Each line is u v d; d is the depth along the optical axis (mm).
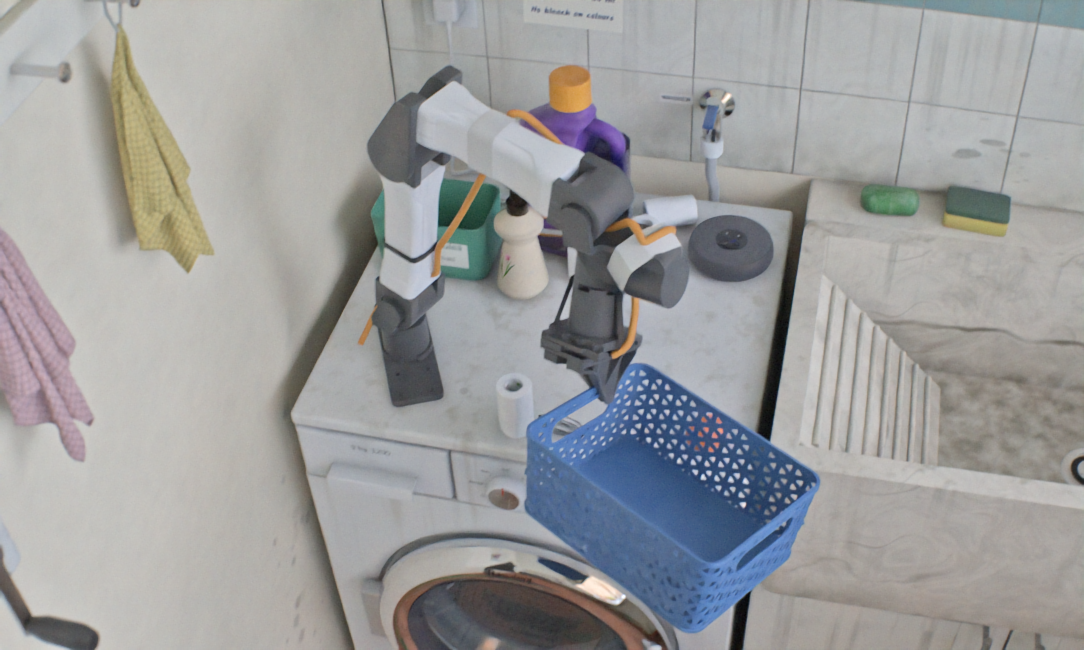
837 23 1750
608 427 1514
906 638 1796
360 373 1724
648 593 1335
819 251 1819
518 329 1773
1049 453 1835
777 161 1935
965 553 1572
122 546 1373
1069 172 1812
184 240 1295
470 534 1779
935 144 1842
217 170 1478
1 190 1076
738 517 1458
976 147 1827
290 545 1863
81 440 1142
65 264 1194
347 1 1785
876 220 1864
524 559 1720
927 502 1522
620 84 1911
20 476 1163
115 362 1312
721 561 1249
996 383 1941
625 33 1848
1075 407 1897
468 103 1380
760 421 1717
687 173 2002
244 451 1662
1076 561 1532
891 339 1886
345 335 1779
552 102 1722
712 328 1757
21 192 1106
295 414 1677
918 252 1823
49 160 1142
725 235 1844
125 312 1318
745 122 1902
